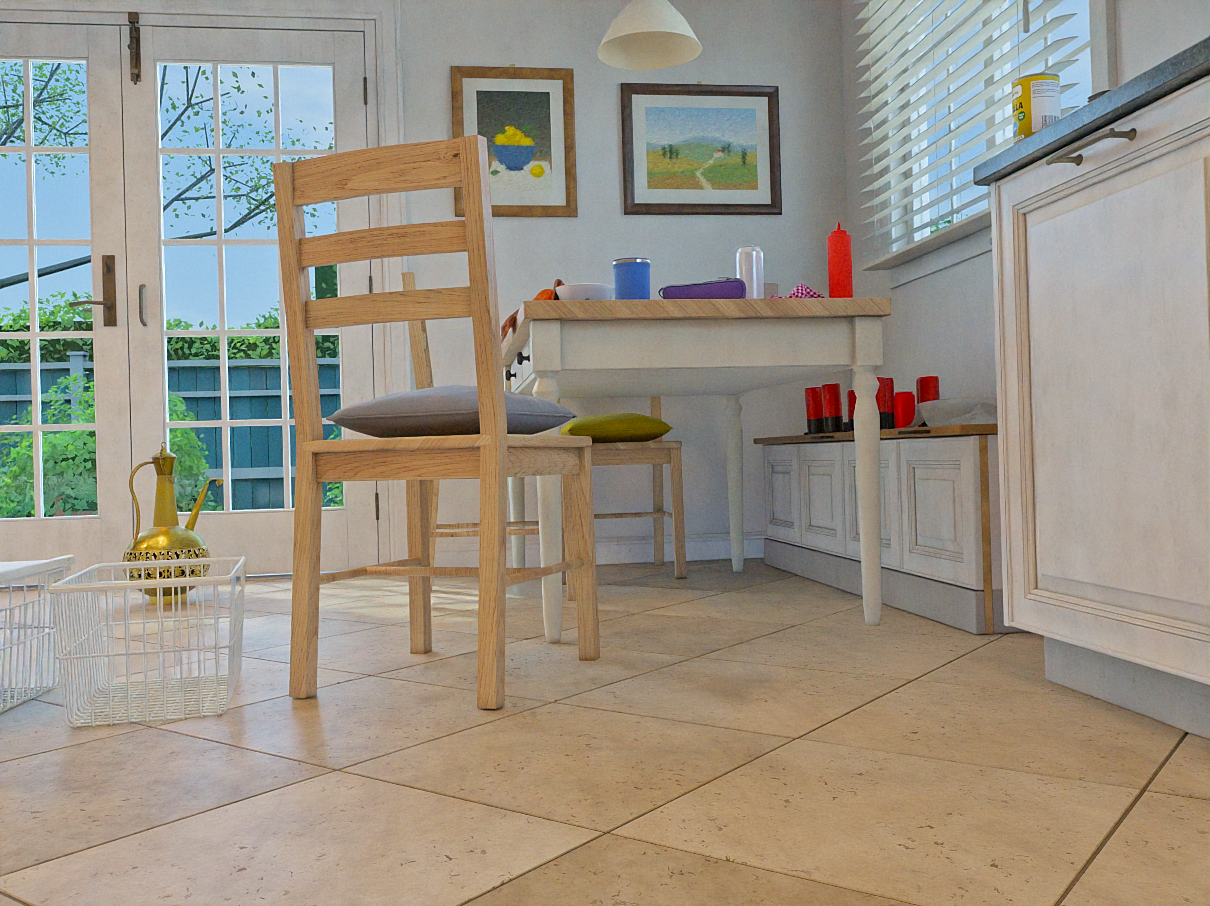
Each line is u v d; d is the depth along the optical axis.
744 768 1.422
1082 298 1.626
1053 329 1.706
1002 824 1.186
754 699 1.814
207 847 1.186
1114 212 1.543
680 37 3.144
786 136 4.229
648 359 2.454
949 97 3.167
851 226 4.221
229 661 1.806
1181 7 2.314
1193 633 1.404
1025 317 1.800
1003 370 1.860
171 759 1.547
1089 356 1.613
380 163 1.839
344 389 3.983
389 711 1.805
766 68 4.220
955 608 2.449
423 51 4.032
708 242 4.180
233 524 3.923
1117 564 1.559
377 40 3.996
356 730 1.684
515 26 4.082
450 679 2.051
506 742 1.587
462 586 3.537
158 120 3.905
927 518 2.596
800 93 4.239
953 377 3.406
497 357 1.828
